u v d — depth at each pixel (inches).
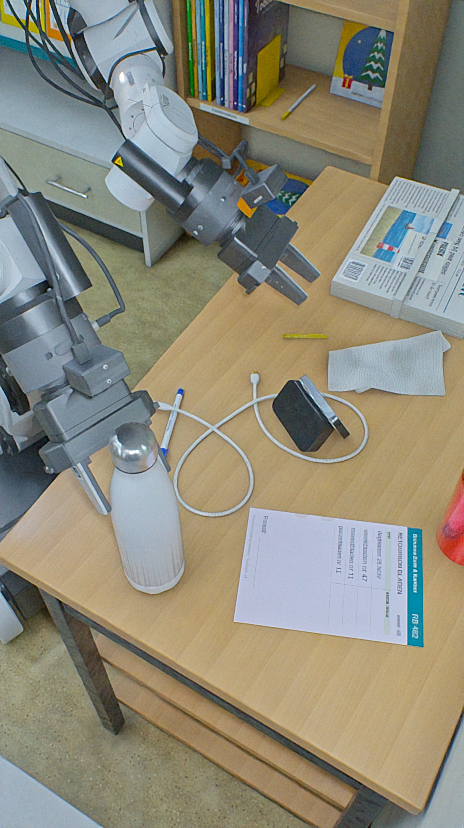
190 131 35.97
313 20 79.74
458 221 48.27
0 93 90.93
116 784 56.86
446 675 31.98
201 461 38.53
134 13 40.72
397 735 30.51
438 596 34.13
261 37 74.62
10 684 61.34
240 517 36.57
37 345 26.86
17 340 26.87
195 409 40.56
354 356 42.36
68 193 90.02
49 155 86.97
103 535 35.96
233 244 36.95
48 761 57.82
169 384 41.61
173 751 58.28
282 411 39.41
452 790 25.42
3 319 26.85
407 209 48.99
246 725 45.85
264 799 56.27
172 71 78.56
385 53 76.16
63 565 35.01
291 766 44.46
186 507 36.73
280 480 37.85
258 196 35.01
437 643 32.82
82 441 28.03
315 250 48.37
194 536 35.94
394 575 34.72
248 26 71.53
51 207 96.35
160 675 47.67
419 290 44.42
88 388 25.14
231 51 74.18
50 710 60.11
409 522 36.43
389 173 77.68
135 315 86.70
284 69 82.03
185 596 34.10
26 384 27.63
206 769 57.51
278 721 30.83
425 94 77.26
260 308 45.20
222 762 52.67
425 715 30.99
